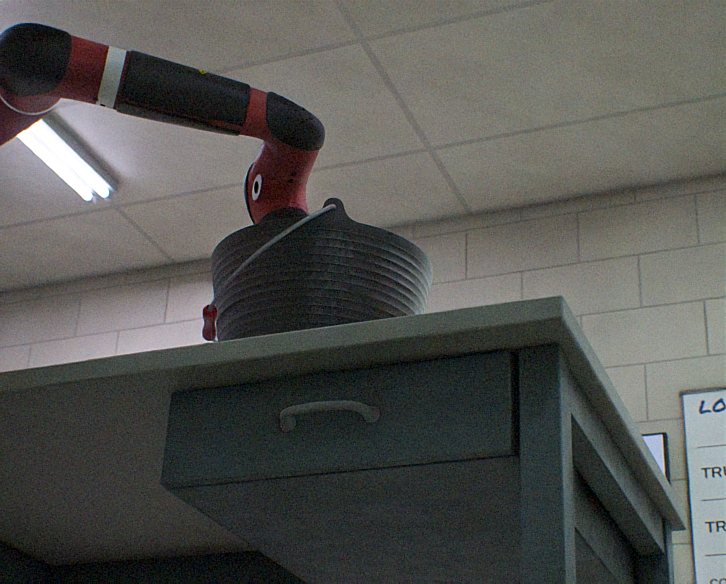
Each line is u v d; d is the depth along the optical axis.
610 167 4.529
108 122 4.425
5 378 1.775
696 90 4.128
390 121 4.348
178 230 5.041
